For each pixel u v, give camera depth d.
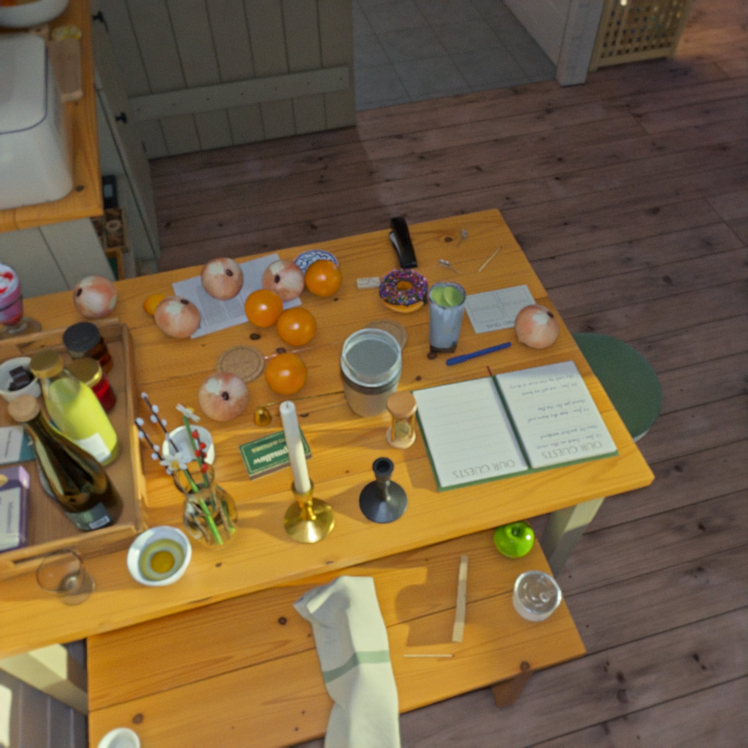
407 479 1.235
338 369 1.383
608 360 1.721
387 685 1.240
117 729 1.226
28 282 1.571
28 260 1.527
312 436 1.290
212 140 3.019
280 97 2.934
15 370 1.334
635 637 1.800
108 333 1.393
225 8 2.618
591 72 3.431
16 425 1.297
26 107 1.324
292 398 1.341
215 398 1.257
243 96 2.886
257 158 3.023
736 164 2.987
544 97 3.300
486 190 2.888
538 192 2.879
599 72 3.430
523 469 1.237
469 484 1.225
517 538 1.411
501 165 2.987
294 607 1.363
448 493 1.218
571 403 1.315
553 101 3.279
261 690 1.306
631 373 1.696
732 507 2.020
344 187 2.903
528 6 3.610
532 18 3.596
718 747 1.647
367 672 1.232
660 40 3.402
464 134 3.124
